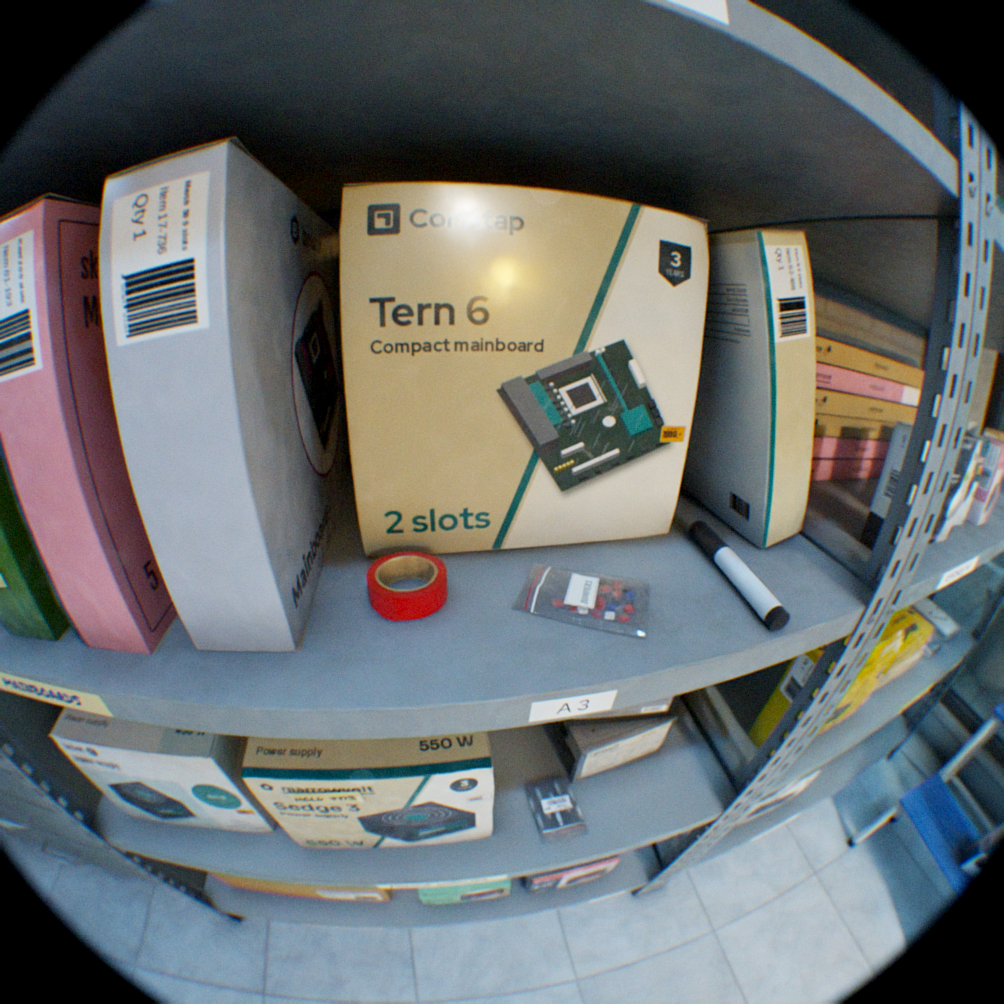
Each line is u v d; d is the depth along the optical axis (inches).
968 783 21.54
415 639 9.61
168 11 2.13
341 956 17.82
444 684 8.39
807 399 11.03
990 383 24.23
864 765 26.34
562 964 18.47
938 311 7.24
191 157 4.33
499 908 20.47
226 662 8.22
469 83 6.21
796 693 16.63
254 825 13.78
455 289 9.90
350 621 10.03
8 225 3.30
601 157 10.30
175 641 8.49
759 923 18.53
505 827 16.16
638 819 16.18
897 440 11.53
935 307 7.31
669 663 8.90
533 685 8.44
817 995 11.20
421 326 10.15
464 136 9.22
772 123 5.72
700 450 15.74
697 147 8.22
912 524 9.26
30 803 11.18
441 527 12.68
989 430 18.61
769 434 11.32
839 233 11.51
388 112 7.37
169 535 7.01
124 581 7.20
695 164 9.47
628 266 10.32
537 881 19.97
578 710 8.69
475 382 11.02
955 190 4.66
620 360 11.44
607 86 5.97
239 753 13.59
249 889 18.60
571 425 12.01
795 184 8.64
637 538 14.22
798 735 13.13
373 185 8.39
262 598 8.00
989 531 14.24
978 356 6.80
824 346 16.67
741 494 13.71
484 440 11.75
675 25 3.48
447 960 18.77
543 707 8.40
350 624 9.93
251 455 7.10
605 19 3.69
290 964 16.14
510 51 4.93
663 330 11.26
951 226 5.82
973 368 6.93
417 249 9.30
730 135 6.98
